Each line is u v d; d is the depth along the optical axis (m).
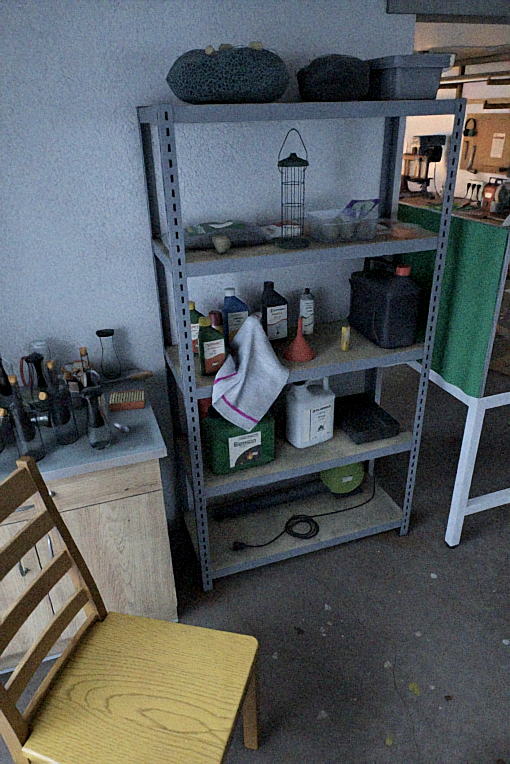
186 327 1.651
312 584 2.188
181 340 1.664
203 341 1.776
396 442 2.184
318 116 1.515
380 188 2.099
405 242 1.782
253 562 2.185
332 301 2.251
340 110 1.528
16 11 1.511
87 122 1.683
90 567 1.720
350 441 2.198
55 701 1.305
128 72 1.662
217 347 1.803
